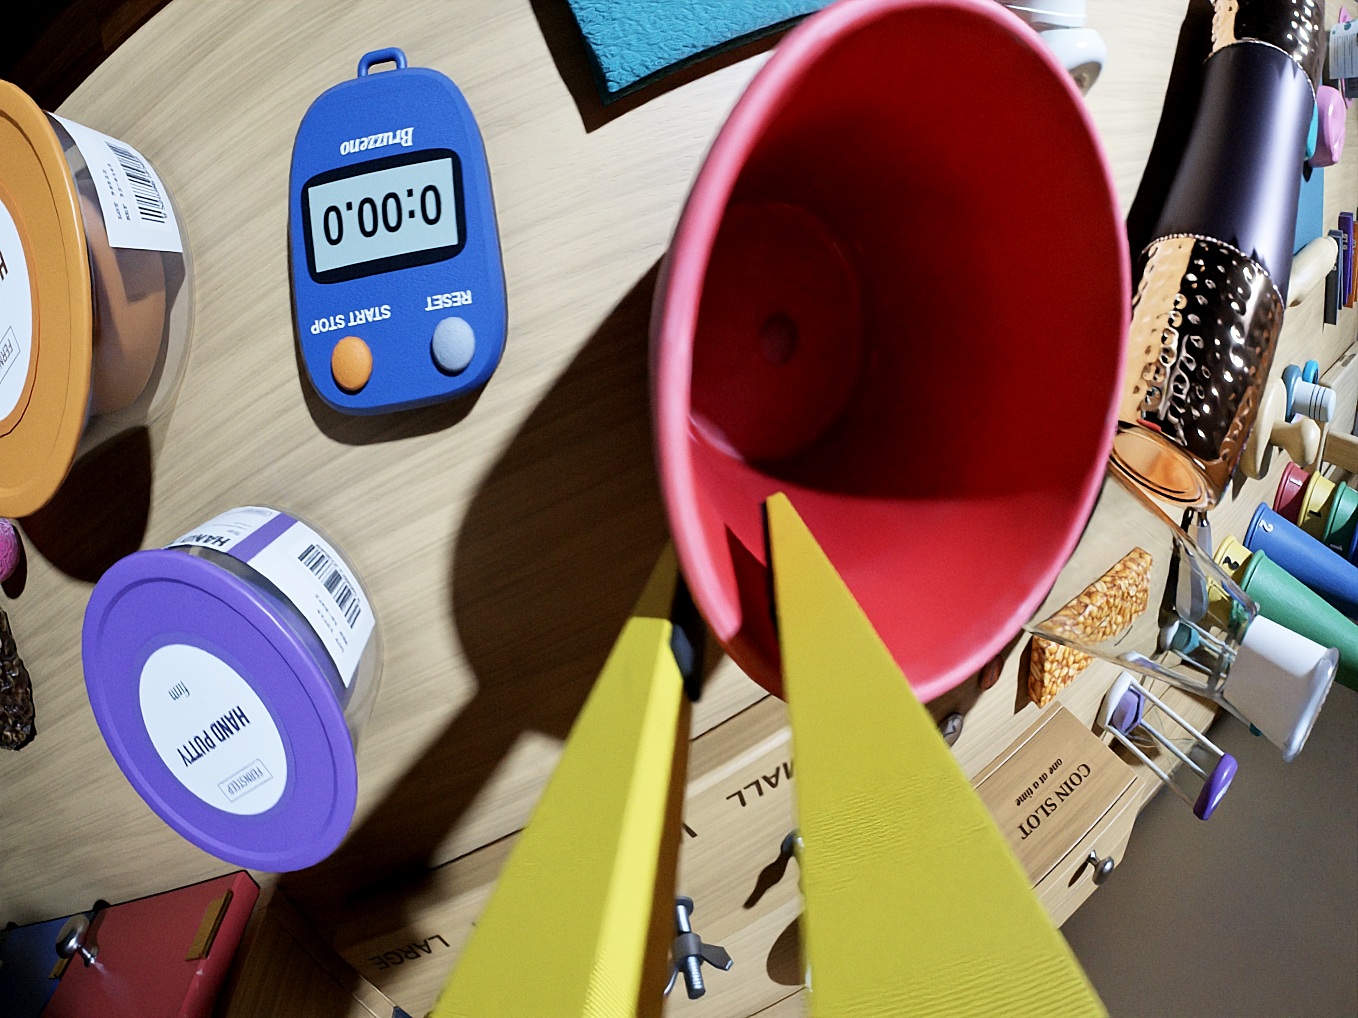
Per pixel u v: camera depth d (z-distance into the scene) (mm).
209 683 97
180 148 97
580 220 138
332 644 118
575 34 121
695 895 200
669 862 56
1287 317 264
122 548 121
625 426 159
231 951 141
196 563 88
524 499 157
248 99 101
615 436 159
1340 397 318
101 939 132
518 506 157
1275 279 126
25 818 128
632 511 168
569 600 171
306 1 98
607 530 167
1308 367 294
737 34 122
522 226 134
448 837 189
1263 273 127
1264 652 105
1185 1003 187
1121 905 257
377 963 172
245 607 94
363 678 160
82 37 447
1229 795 262
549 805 55
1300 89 114
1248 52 128
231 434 126
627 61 117
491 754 181
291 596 110
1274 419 258
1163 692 346
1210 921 211
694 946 179
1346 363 318
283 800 111
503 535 159
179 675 94
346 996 187
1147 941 229
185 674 94
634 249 144
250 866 113
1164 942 222
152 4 489
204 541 101
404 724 169
